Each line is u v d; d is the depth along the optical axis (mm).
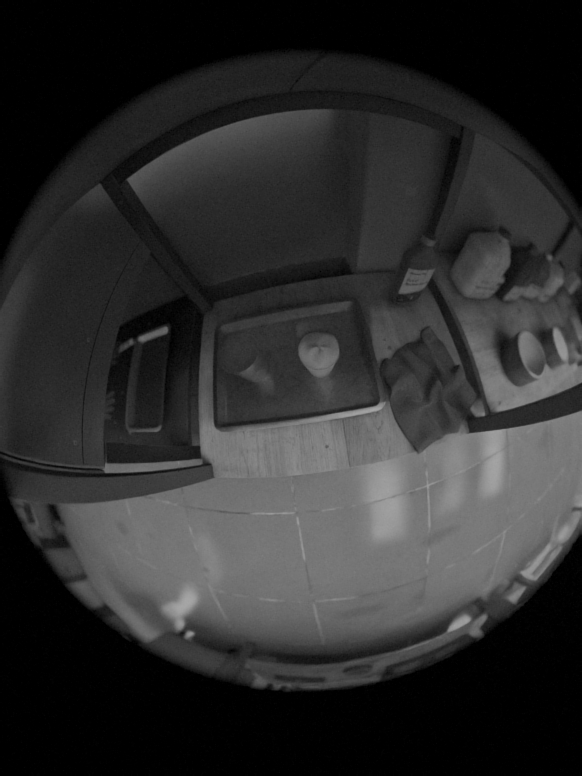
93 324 212
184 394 514
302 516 507
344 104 97
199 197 347
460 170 169
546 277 300
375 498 500
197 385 684
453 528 407
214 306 589
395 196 318
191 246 495
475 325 468
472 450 492
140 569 402
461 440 512
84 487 104
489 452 473
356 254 526
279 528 498
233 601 377
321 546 464
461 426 390
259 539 488
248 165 296
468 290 468
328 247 604
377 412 434
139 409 514
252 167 304
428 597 290
